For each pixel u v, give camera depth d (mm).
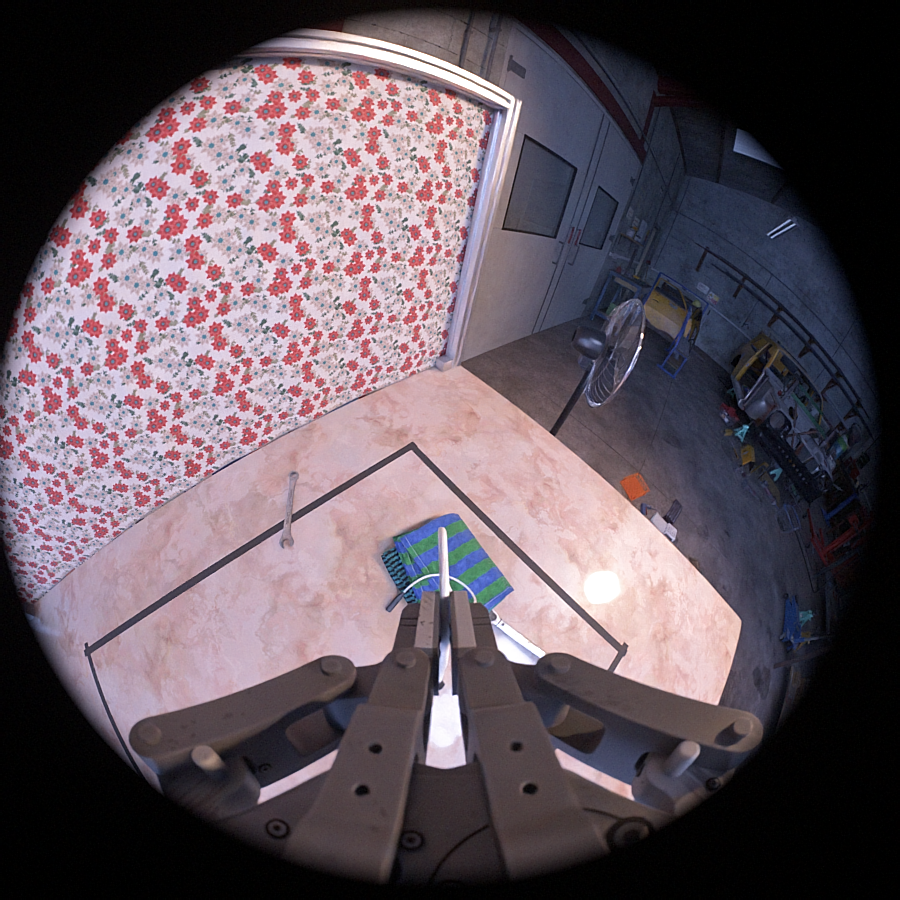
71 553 255
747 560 1413
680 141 1733
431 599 93
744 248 2830
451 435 702
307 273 412
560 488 646
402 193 400
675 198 3346
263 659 332
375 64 148
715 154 1537
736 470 2107
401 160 341
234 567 419
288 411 597
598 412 2233
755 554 1454
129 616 280
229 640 334
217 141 147
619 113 976
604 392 818
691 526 1590
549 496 627
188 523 444
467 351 2283
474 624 82
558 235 1934
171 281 249
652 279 5159
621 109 936
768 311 3094
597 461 1857
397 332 672
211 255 271
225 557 426
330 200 335
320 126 217
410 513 556
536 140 1024
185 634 311
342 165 295
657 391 2769
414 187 402
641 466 1901
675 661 376
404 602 445
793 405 1838
